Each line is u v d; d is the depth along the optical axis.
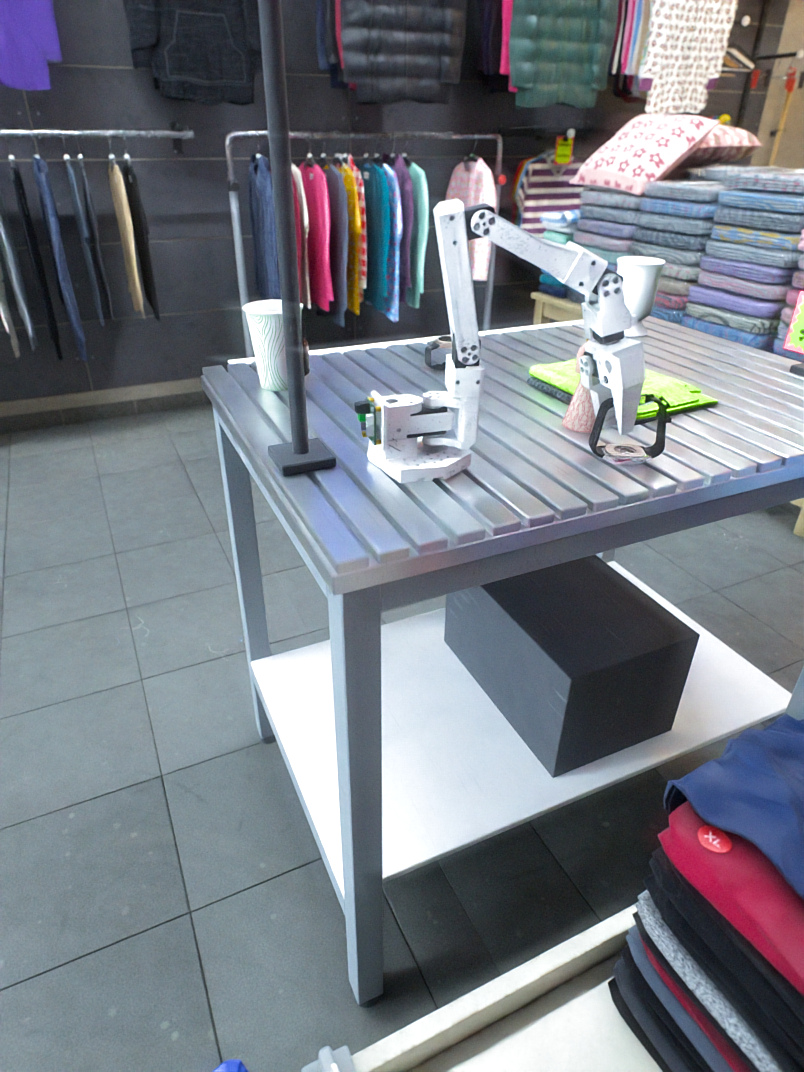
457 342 0.652
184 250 2.800
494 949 1.055
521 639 1.052
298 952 1.050
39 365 2.769
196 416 3.015
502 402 0.922
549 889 1.140
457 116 3.018
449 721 1.154
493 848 1.204
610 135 3.321
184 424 2.933
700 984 0.560
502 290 3.527
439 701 1.195
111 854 1.190
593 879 1.155
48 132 2.205
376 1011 0.980
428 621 1.390
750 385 0.977
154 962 1.036
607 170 2.580
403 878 1.155
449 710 1.176
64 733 1.428
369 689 0.670
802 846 0.530
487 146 3.139
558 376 0.920
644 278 1.153
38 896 1.124
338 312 2.804
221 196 2.765
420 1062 0.644
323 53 2.486
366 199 2.737
